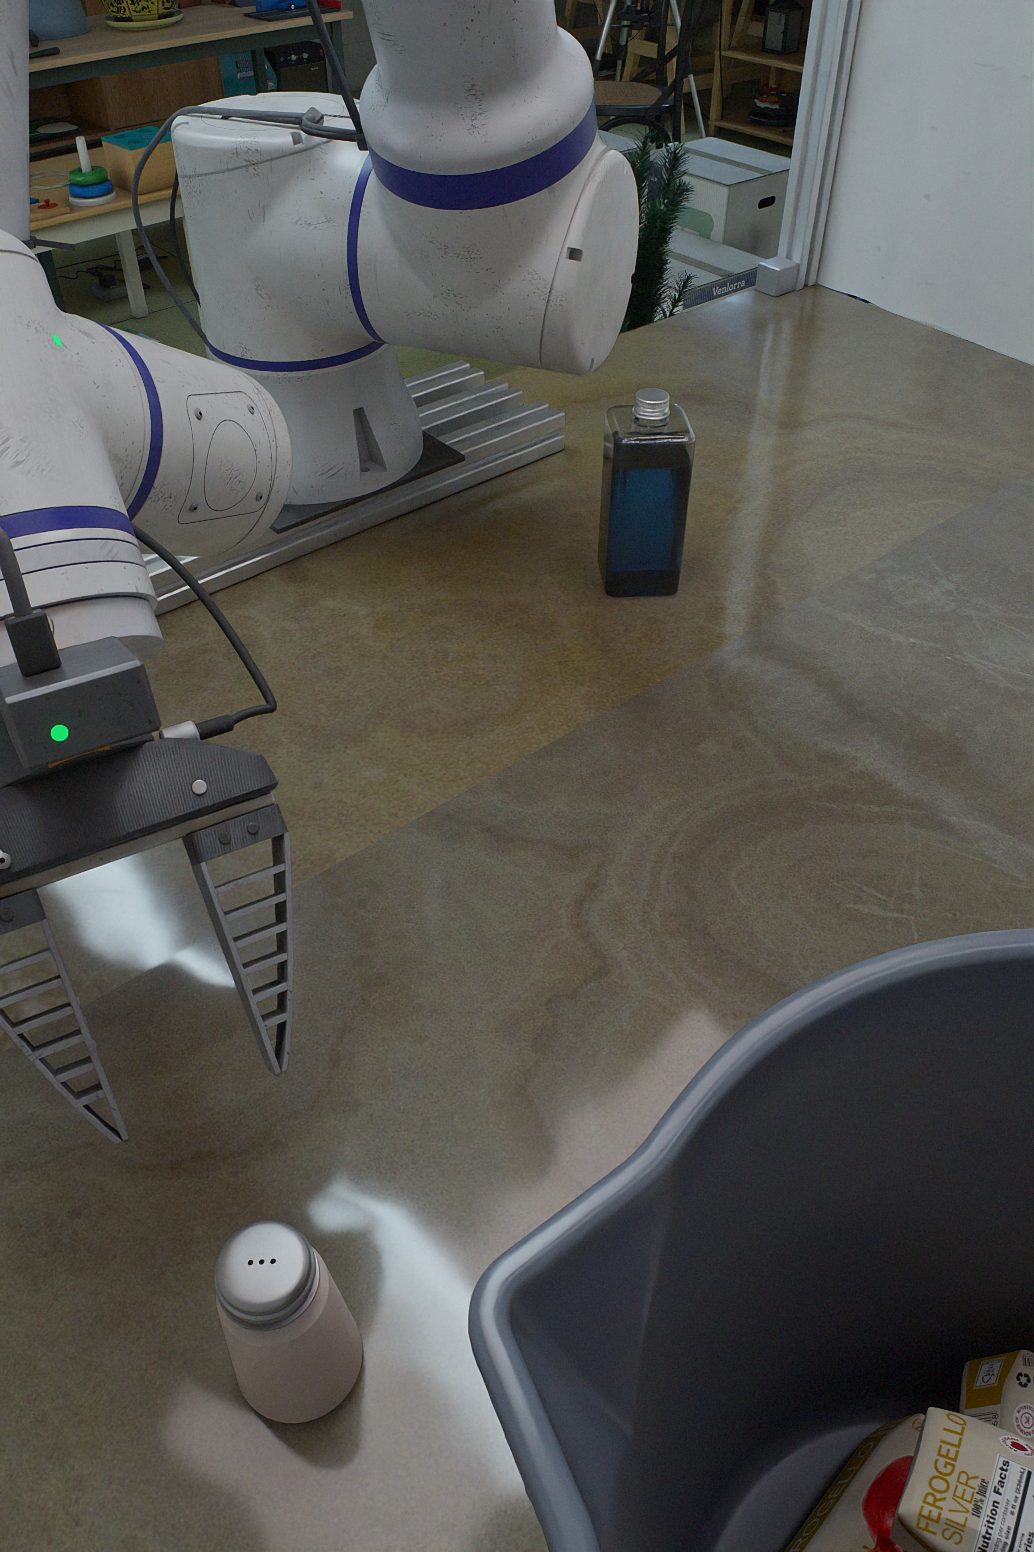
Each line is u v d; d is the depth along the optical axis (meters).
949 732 0.815
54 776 0.414
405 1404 0.490
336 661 0.880
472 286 0.781
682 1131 0.288
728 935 0.681
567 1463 0.234
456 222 0.735
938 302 1.352
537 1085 0.607
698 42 6.576
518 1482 0.467
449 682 0.860
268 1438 0.479
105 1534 0.451
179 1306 0.521
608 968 0.664
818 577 0.962
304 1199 0.560
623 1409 0.295
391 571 0.971
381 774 0.786
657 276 1.931
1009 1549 0.342
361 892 0.707
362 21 5.615
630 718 0.827
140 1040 0.628
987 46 1.165
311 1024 0.636
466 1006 0.645
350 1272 0.533
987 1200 0.404
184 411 0.490
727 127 4.985
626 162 0.798
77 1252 0.540
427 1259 0.538
